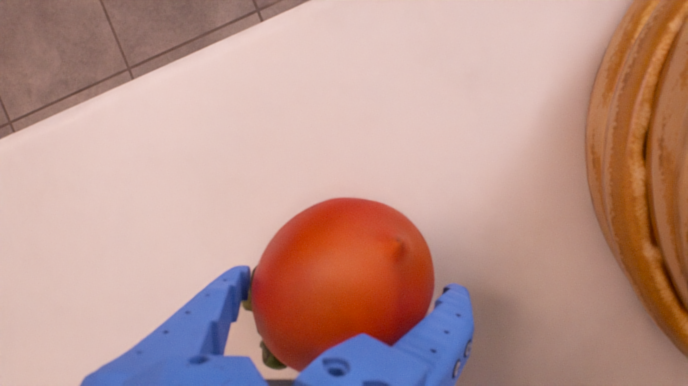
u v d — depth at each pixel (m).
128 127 0.208
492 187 0.193
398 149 0.196
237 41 0.200
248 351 0.211
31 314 0.221
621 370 0.194
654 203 0.144
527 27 0.186
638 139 0.150
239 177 0.204
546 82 0.187
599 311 0.193
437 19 0.189
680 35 0.142
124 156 0.209
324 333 0.138
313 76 0.197
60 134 0.211
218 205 0.206
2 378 0.226
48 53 1.172
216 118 0.203
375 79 0.194
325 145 0.199
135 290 0.215
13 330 0.223
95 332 0.219
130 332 0.217
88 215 0.214
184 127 0.205
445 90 0.192
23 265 0.219
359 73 0.195
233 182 0.205
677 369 0.192
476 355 0.200
